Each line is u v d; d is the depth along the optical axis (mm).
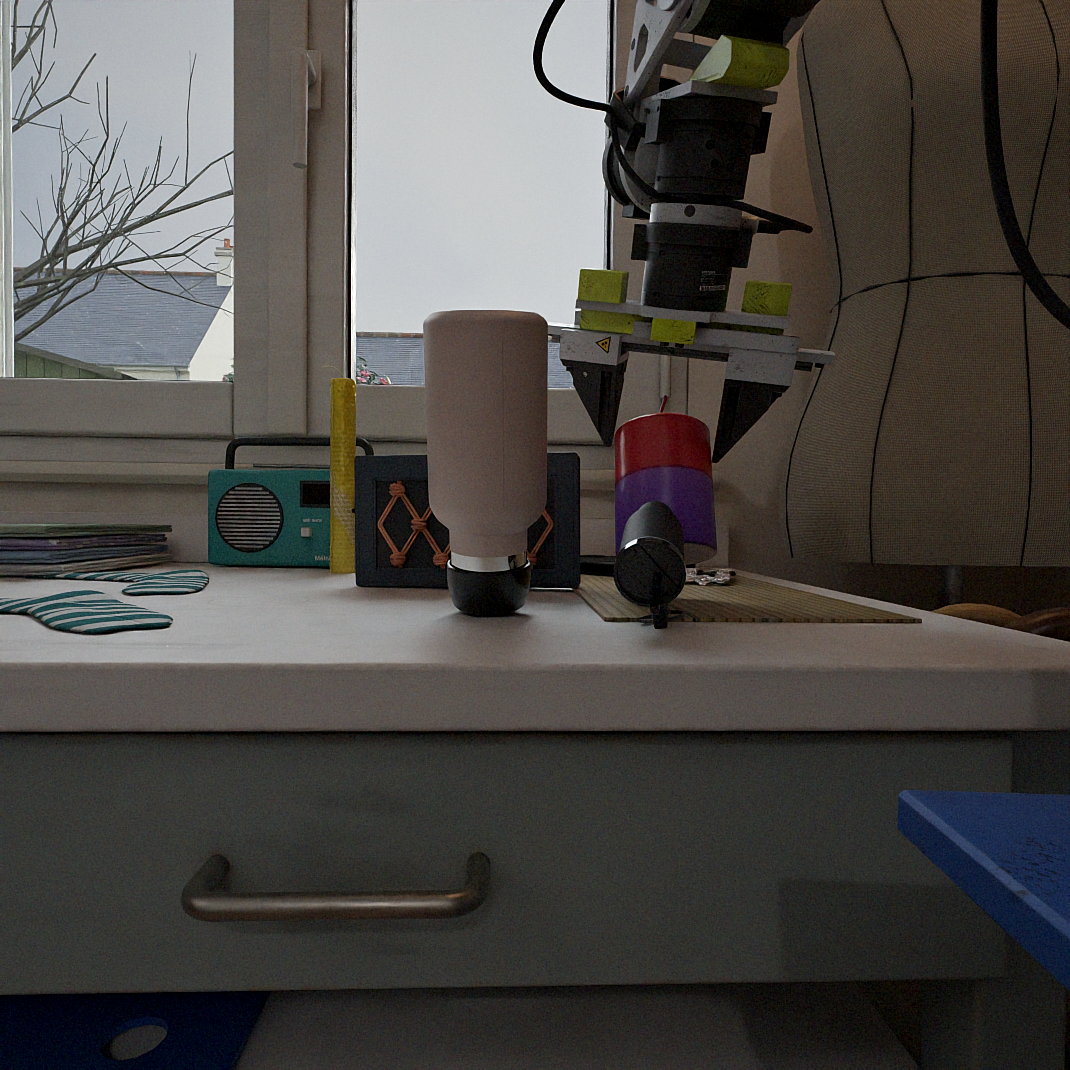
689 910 309
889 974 314
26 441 876
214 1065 357
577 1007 413
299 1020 400
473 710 286
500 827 305
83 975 299
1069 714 296
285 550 790
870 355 686
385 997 420
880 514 666
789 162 906
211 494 794
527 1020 402
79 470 851
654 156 478
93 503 882
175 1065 356
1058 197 642
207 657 292
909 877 313
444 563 570
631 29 875
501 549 408
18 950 298
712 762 308
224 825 300
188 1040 373
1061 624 445
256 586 586
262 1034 388
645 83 454
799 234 909
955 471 646
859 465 675
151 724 281
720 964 311
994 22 229
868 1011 412
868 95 660
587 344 495
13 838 296
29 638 332
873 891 312
